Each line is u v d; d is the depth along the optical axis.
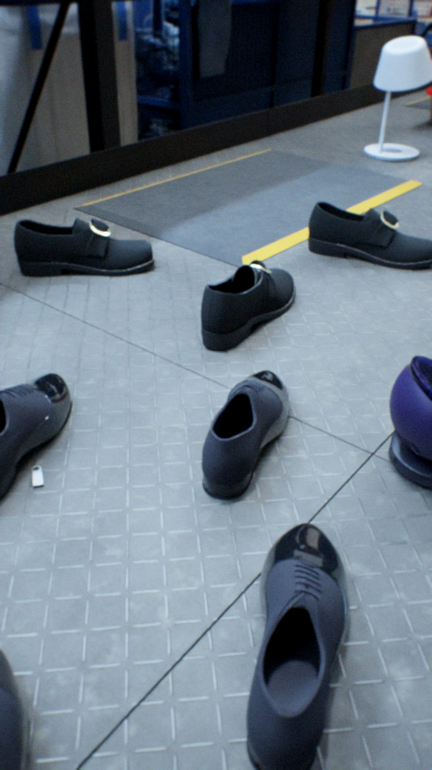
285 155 2.228
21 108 3.096
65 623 0.670
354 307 1.290
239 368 1.091
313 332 1.201
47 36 3.039
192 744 0.569
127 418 0.968
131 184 1.954
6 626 0.666
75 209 1.753
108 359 1.108
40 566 0.731
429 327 1.225
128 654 0.641
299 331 1.203
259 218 1.686
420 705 0.603
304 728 0.507
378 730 0.583
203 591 0.707
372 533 0.782
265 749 0.513
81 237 1.351
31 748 0.564
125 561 0.740
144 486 0.845
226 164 2.118
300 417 0.978
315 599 0.587
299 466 0.883
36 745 0.566
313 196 1.850
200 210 1.729
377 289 1.362
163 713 0.592
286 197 1.838
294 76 4.685
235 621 0.675
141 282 1.370
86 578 0.718
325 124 2.710
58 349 1.133
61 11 1.811
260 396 0.870
